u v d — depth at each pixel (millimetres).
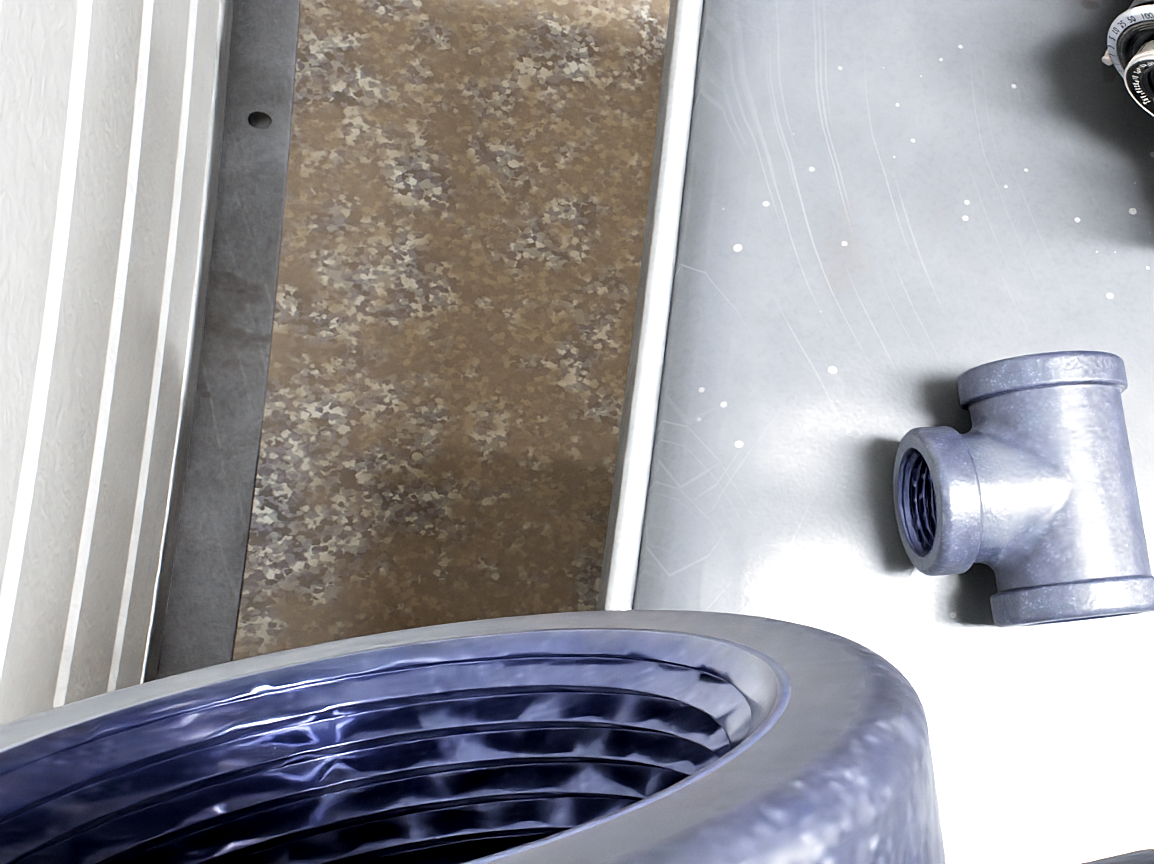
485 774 72
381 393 858
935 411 386
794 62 396
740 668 64
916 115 402
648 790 69
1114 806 380
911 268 392
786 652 64
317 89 881
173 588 811
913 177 397
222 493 826
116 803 63
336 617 830
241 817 68
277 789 68
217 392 835
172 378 763
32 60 492
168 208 721
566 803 72
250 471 831
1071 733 380
